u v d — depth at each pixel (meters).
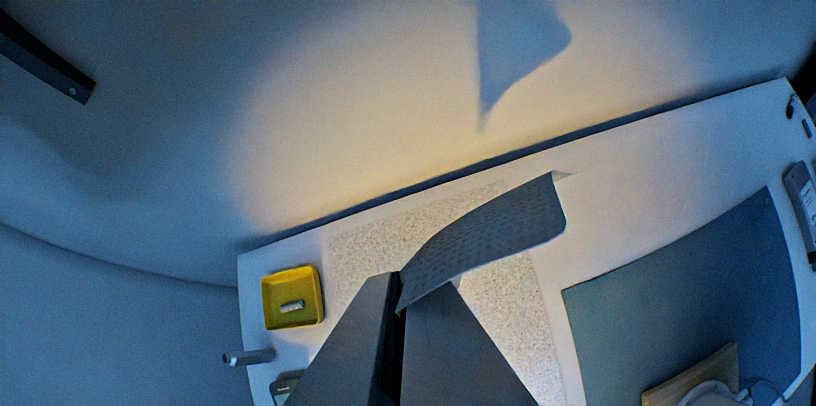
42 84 0.066
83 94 0.105
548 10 0.189
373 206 0.491
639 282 0.283
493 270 0.355
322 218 0.490
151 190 0.273
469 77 0.258
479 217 0.059
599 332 0.283
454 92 0.274
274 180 0.344
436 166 0.410
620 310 0.282
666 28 0.196
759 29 0.142
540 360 0.297
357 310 0.054
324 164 0.341
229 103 0.210
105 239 0.333
